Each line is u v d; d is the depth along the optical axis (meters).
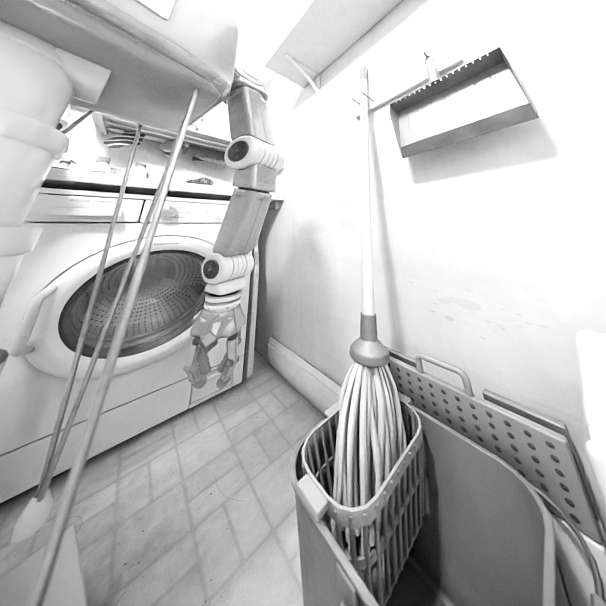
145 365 0.534
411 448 0.285
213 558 0.322
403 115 0.561
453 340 0.399
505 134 0.408
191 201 0.755
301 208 0.880
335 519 0.223
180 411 0.577
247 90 0.460
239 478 0.427
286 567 0.311
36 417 0.437
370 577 0.211
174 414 0.568
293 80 1.041
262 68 1.443
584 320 0.294
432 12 0.598
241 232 0.358
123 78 0.284
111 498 0.401
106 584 0.301
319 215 0.781
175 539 0.343
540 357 0.316
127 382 0.530
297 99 1.134
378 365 0.328
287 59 0.914
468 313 0.391
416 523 0.264
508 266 0.364
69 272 0.503
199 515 0.372
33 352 0.435
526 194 0.367
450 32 0.543
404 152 0.502
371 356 0.334
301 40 0.826
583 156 0.327
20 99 0.208
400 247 0.518
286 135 1.140
